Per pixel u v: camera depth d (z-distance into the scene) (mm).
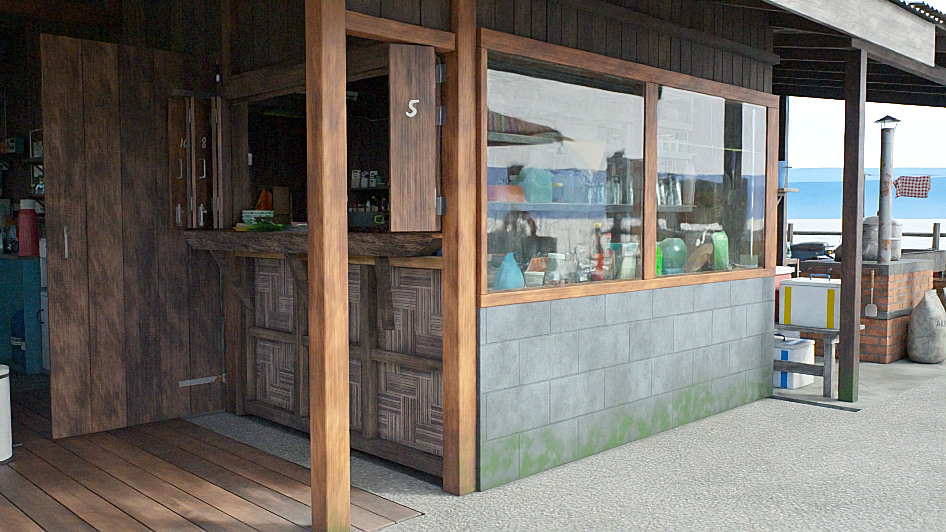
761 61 4943
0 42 7306
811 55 6471
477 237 3277
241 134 4567
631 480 3469
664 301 4224
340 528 2863
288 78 4032
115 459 3783
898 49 4044
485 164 3262
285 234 3772
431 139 3078
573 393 3723
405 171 3049
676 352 4325
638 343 4073
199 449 3946
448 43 3152
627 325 4001
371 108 9455
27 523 2988
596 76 3878
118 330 4270
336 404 2831
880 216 6272
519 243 6493
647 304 4116
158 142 4379
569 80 3994
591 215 5975
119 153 4238
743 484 3416
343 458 2861
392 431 3760
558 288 3614
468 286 3257
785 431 4265
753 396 4956
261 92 4220
